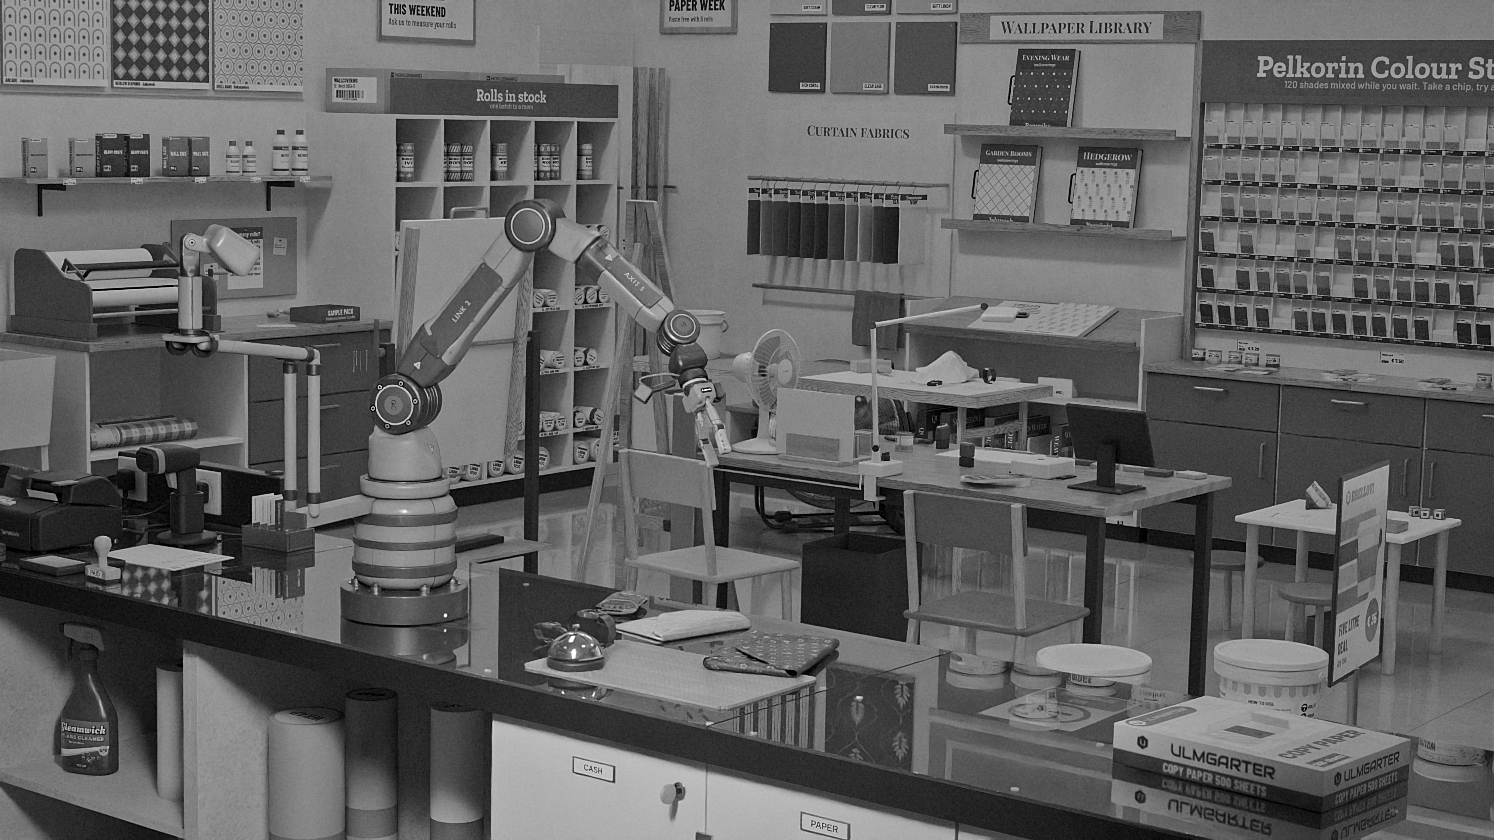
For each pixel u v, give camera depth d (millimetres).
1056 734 3193
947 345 11279
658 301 3645
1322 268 10138
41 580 4035
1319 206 10070
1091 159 10717
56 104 9625
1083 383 10907
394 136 10357
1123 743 3008
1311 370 10138
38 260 9387
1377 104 9869
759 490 10450
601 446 7929
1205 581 7372
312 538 4354
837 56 11590
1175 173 10530
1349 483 4541
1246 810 2859
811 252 11580
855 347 11678
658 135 12203
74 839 4415
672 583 7776
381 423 3741
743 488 11687
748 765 3115
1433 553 9524
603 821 3313
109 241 9893
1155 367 10203
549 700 3327
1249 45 10198
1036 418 10888
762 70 11905
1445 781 3006
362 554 3753
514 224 3658
